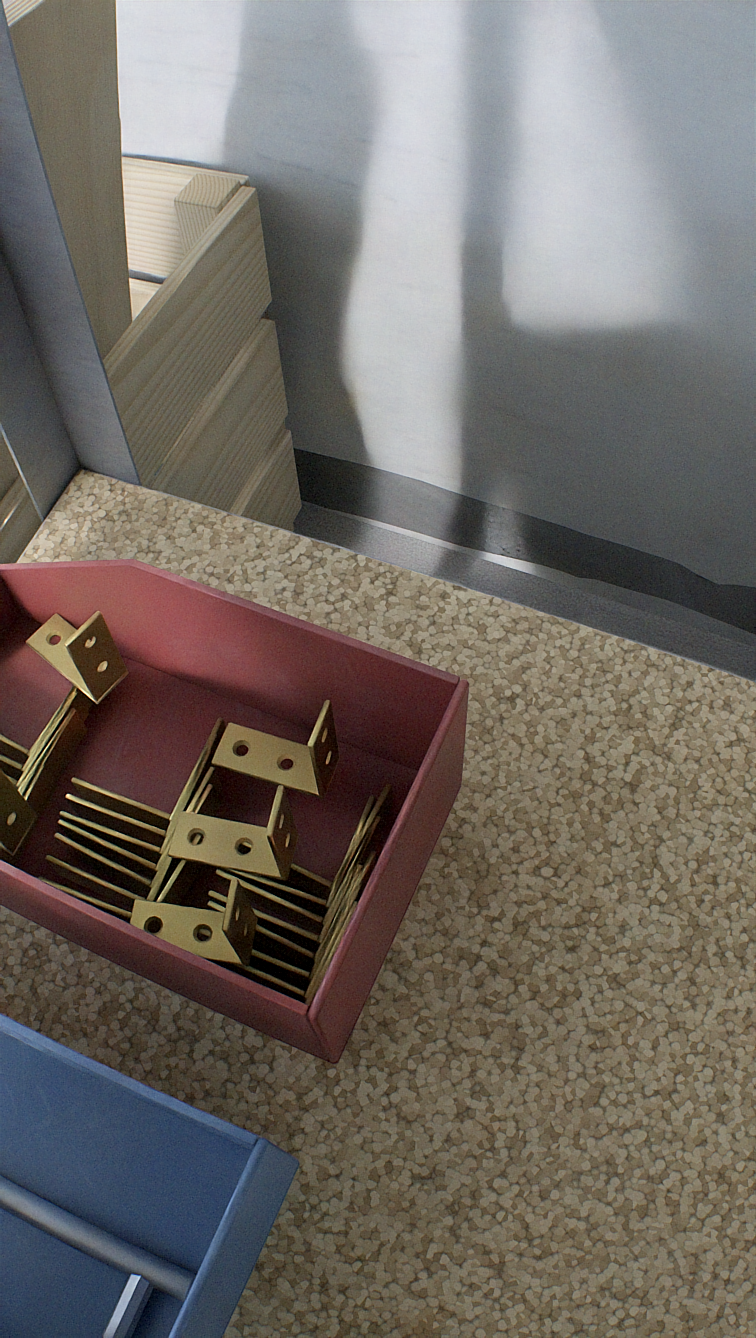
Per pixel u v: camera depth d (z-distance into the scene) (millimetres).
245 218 691
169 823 355
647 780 375
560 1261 295
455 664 401
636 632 967
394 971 344
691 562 895
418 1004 338
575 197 640
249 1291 292
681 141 574
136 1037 334
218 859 342
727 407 737
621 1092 321
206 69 650
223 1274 249
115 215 540
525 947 347
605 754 381
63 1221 291
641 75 546
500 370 797
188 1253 294
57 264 347
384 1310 288
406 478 952
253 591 419
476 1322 286
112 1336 273
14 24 365
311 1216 304
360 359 846
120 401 623
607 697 392
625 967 342
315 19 590
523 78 579
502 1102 321
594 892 356
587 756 381
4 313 367
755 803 370
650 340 715
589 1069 326
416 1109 321
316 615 413
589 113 583
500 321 756
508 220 676
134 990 342
